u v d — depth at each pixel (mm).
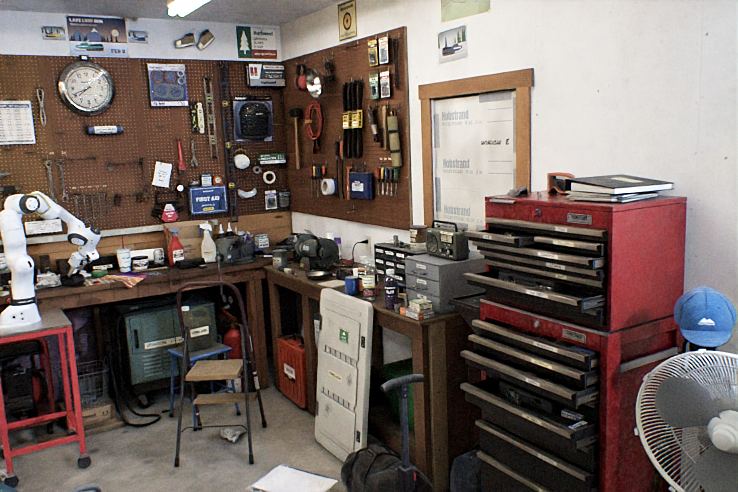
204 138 5166
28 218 4589
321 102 4904
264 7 4652
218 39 5160
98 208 4819
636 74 2671
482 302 2898
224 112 5225
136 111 4880
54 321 3729
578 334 2451
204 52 5115
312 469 3682
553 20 2998
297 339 4670
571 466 2494
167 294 5167
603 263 2345
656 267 2456
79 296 4169
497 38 3312
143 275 4426
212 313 4757
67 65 4607
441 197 3871
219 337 4983
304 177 5292
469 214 3675
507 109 3328
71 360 3696
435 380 3249
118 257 4572
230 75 5242
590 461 2441
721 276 2468
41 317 3831
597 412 2424
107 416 4437
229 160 5291
